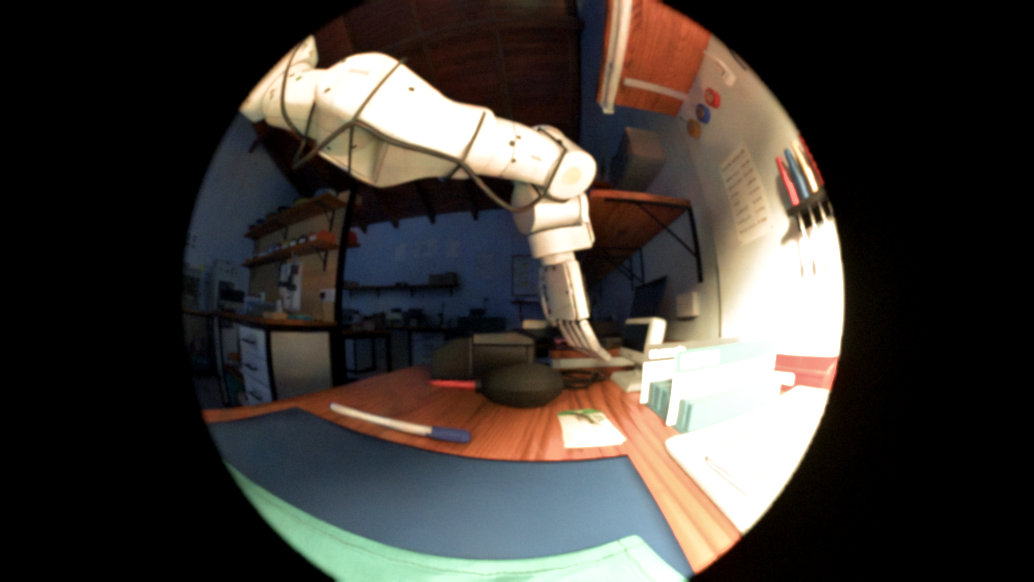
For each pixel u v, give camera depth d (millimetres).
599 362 670
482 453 172
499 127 248
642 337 334
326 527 50
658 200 686
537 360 1341
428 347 3562
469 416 256
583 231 395
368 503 85
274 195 2667
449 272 3996
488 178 3559
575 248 386
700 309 670
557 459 161
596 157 1999
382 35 1239
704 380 179
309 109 141
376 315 1907
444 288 4175
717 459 95
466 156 232
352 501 82
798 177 141
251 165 1854
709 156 474
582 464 146
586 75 1683
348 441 151
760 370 168
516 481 130
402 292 4257
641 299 1084
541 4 1078
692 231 687
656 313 891
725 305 507
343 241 1334
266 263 1410
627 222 891
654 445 158
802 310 210
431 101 188
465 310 4105
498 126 247
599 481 122
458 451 173
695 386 180
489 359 403
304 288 1354
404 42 1274
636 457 146
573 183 335
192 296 893
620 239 1096
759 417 123
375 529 66
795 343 226
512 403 274
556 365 684
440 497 107
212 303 1360
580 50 1585
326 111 144
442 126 203
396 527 73
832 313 105
